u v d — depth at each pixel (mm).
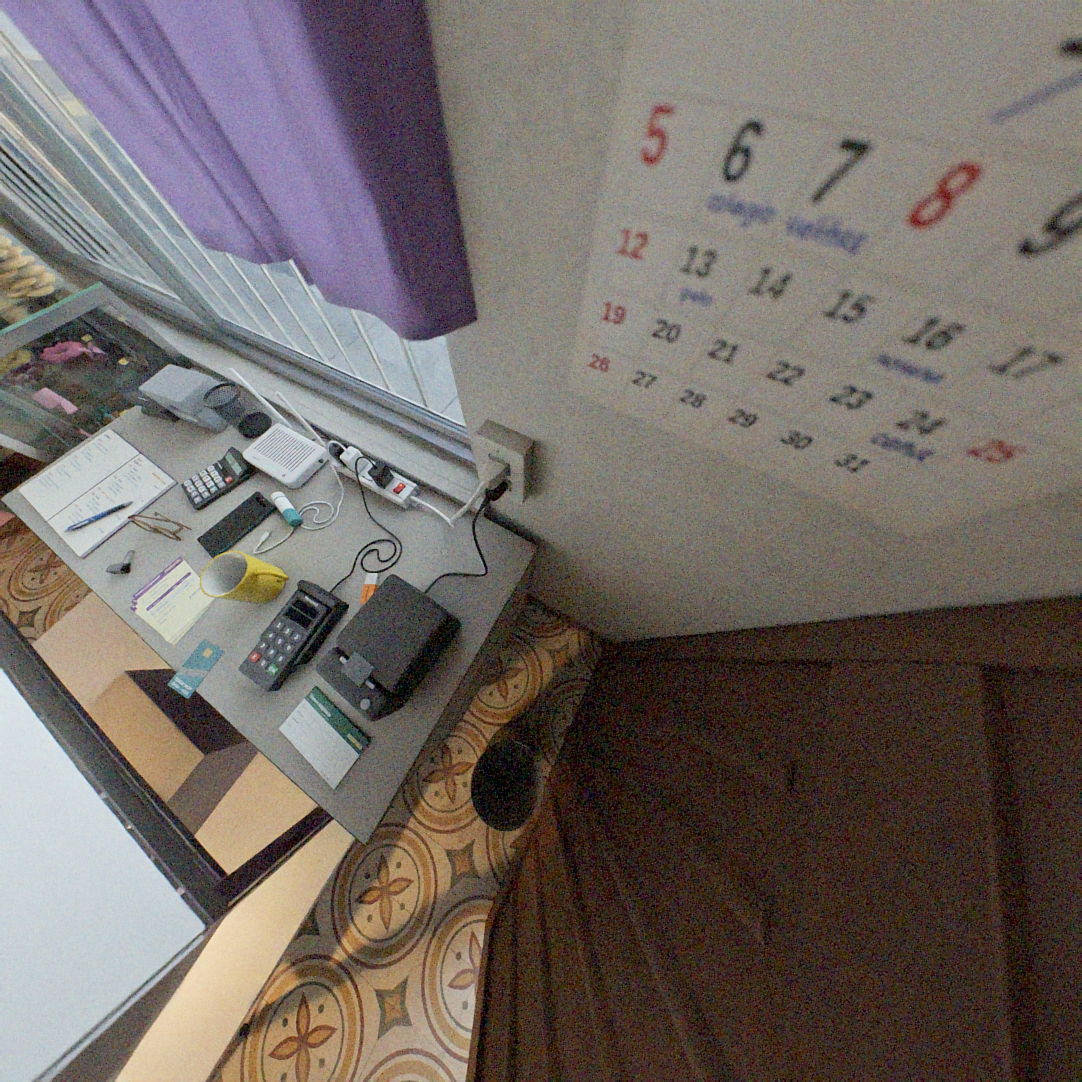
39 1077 181
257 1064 749
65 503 588
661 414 222
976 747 180
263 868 380
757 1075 204
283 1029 776
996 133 82
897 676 238
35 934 226
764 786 311
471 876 919
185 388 606
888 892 184
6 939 216
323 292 251
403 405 614
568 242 167
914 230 102
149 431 682
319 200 183
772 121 99
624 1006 329
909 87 83
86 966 227
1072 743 155
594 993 368
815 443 180
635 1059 287
